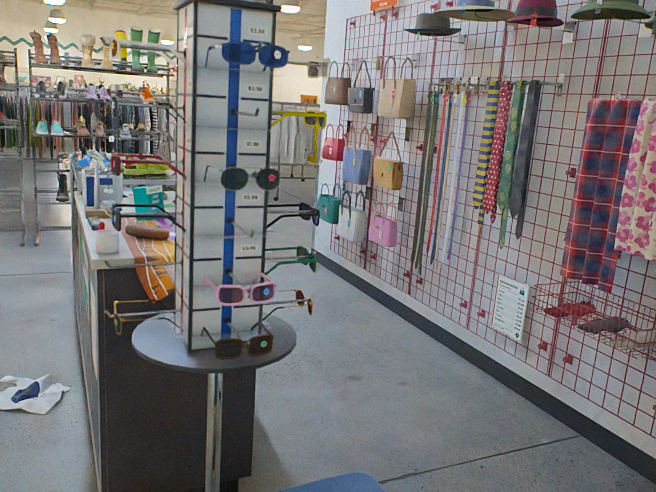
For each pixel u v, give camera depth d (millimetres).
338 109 4783
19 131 5276
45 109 6937
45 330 3396
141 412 1826
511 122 2776
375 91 4231
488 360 3213
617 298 2464
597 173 2332
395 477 2262
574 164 2643
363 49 4371
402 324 3882
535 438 2607
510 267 3037
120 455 1831
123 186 3787
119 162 1206
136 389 1802
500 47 3049
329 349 3405
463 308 3400
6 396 2639
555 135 2736
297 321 3807
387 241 3780
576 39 2563
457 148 3231
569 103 2656
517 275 2993
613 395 2453
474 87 3182
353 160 4130
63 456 2249
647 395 2353
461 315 3419
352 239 4211
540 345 2820
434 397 2918
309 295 4340
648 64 2300
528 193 2904
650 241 2098
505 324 3022
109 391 1768
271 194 8920
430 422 2680
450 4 3387
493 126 2940
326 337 3577
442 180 3425
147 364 1798
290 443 2439
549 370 2774
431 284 3628
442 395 2944
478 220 3069
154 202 2181
